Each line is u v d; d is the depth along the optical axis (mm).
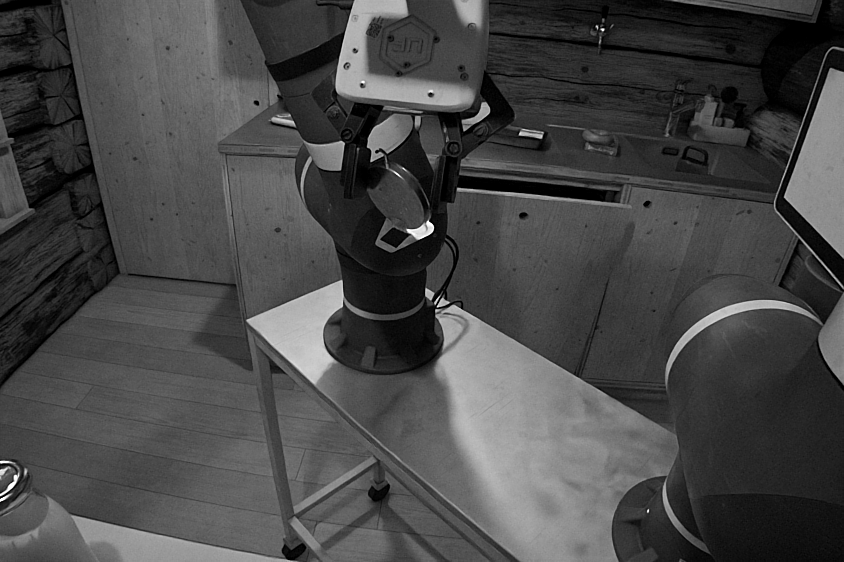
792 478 230
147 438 1686
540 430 748
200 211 2338
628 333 1744
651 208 1507
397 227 416
